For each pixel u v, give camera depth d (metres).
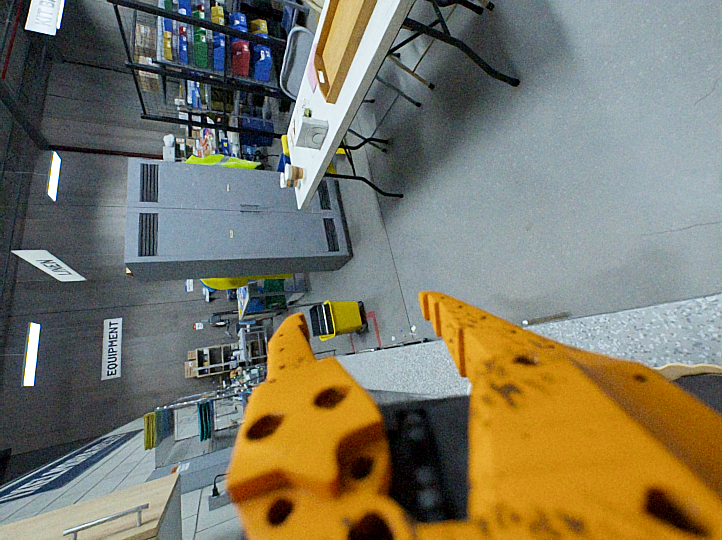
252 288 3.822
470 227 1.477
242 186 2.458
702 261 0.768
